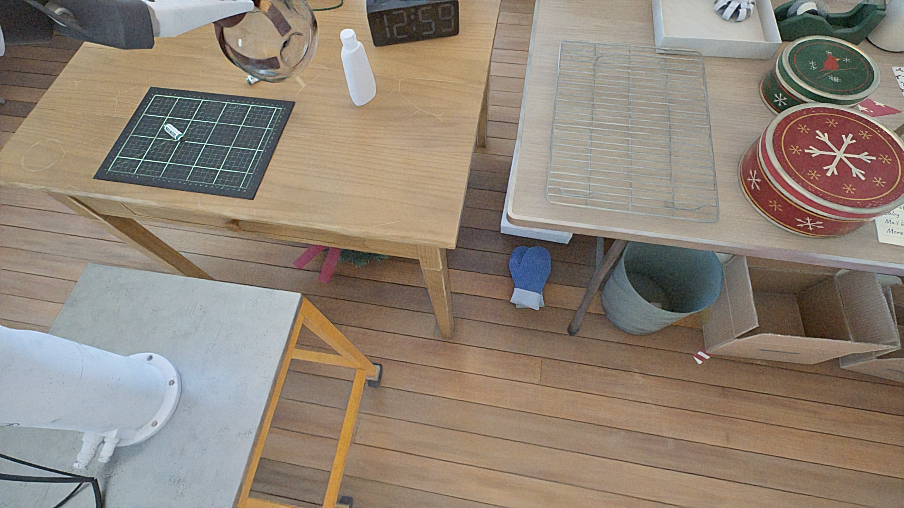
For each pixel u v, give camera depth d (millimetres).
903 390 1218
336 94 813
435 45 860
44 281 1477
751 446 1173
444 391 1268
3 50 280
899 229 624
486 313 1365
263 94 821
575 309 1359
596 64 792
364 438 1221
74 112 821
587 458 1177
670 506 1121
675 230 639
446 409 1246
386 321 1367
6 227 1580
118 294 679
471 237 1484
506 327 1343
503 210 1462
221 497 551
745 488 1131
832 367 1252
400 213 695
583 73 783
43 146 787
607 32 827
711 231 636
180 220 870
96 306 672
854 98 650
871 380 1233
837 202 564
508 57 1852
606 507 1125
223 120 793
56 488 563
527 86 774
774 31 771
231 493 552
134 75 858
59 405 452
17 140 796
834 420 1192
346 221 692
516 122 1695
